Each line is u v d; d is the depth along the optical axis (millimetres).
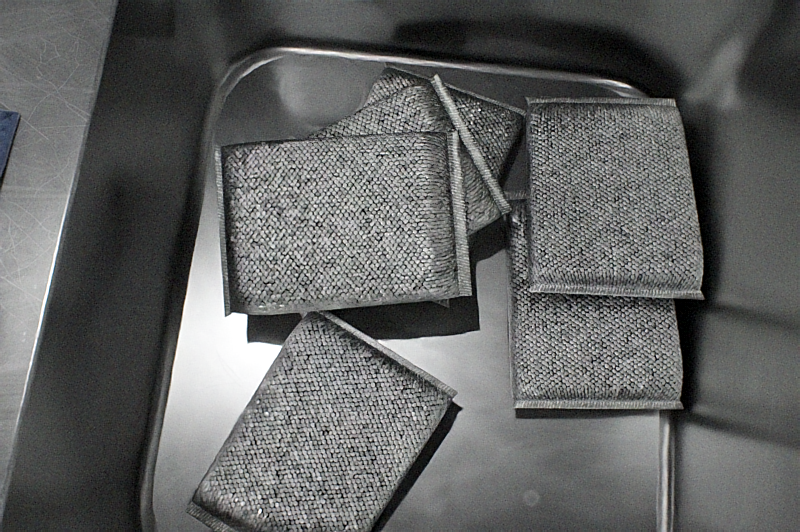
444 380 430
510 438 423
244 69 476
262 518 391
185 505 413
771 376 338
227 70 473
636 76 467
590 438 423
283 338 436
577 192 416
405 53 477
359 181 391
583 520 412
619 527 411
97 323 355
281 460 393
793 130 346
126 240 377
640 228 407
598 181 419
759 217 364
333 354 397
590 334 411
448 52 474
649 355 407
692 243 403
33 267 316
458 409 427
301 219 390
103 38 342
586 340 410
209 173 460
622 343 409
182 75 427
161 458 419
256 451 394
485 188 413
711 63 419
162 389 427
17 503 303
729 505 357
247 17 452
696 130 441
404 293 386
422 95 416
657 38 436
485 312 440
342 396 395
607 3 420
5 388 304
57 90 336
